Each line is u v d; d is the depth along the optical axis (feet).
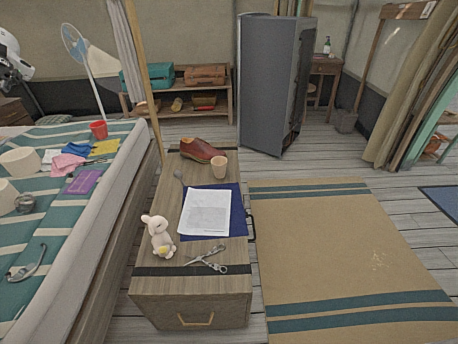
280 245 4.618
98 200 3.180
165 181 3.961
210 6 7.597
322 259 4.328
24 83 8.755
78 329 2.416
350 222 5.021
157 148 5.850
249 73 5.826
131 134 4.621
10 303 2.016
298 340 3.245
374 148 6.172
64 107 9.675
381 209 5.298
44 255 2.396
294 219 5.143
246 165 6.777
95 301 2.689
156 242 2.624
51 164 3.679
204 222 3.239
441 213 5.172
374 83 7.107
